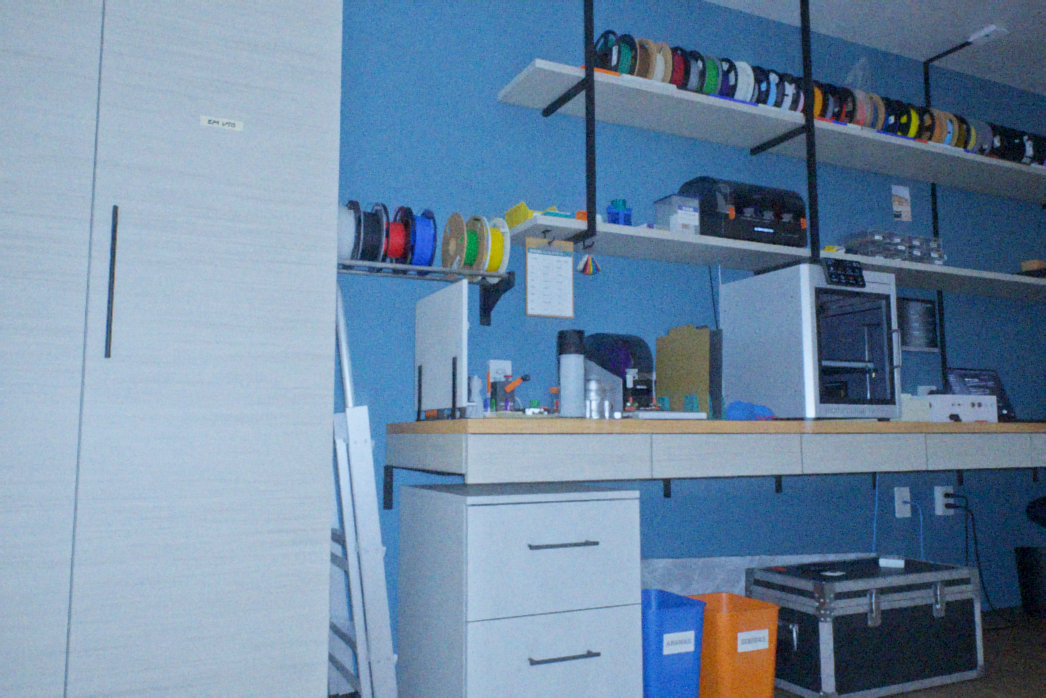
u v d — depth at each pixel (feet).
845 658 7.481
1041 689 7.896
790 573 8.111
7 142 5.298
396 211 8.307
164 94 5.744
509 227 8.670
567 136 9.281
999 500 11.819
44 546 5.159
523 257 8.880
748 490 9.876
